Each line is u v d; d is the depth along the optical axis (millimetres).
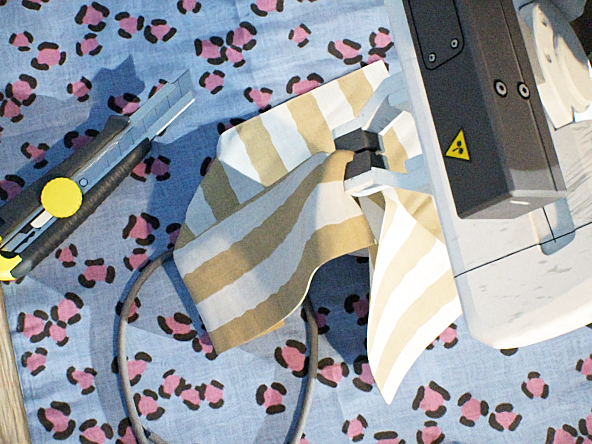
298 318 600
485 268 380
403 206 612
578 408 587
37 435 588
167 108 616
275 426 587
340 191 432
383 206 457
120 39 637
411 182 412
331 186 431
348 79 629
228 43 636
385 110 432
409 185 413
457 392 590
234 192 612
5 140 625
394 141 620
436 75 329
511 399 589
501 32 328
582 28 1526
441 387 591
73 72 633
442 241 607
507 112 315
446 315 593
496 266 377
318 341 597
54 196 593
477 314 380
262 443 585
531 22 367
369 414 588
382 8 640
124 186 618
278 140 621
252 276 533
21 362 596
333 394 591
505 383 591
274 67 632
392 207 555
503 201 309
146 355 596
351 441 585
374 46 635
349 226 430
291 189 490
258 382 593
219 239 549
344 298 602
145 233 612
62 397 592
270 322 531
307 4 641
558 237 366
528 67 331
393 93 422
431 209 611
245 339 554
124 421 589
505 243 376
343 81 629
